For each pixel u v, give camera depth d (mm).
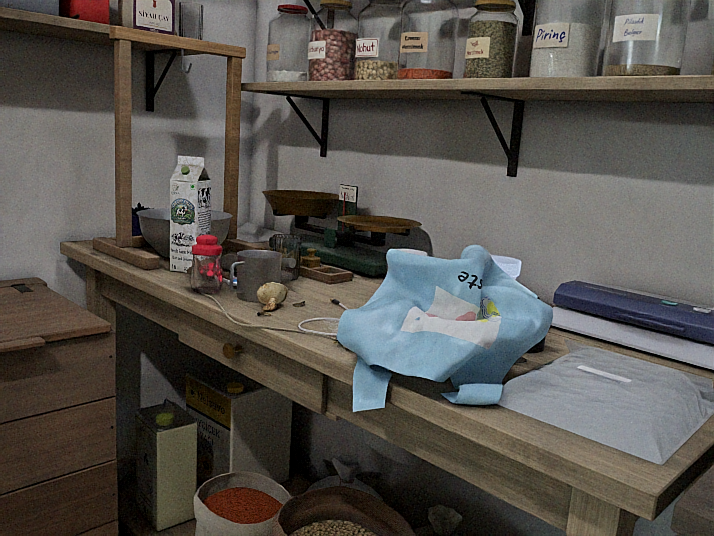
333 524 1455
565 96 1231
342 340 917
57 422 1352
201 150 2024
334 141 1866
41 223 1721
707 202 1173
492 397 822
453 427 820
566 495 785
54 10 1455
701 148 1171
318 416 2041
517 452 754
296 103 1970
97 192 1814
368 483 1904
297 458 2142
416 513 1776
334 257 1617
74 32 1529
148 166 1908
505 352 881
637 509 657
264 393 1851
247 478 1666
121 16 1666
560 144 1368
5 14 1358
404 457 1788
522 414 815
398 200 1712
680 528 627
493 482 862
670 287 1235
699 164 1177
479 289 906
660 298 1187
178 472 1702
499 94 1295
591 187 1329
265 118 2087
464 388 828
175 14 1877
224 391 1806
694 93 1000
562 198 1377
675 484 681
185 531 1713
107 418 1433
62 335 1313
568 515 786
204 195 1450
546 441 744
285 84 1626
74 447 1390
